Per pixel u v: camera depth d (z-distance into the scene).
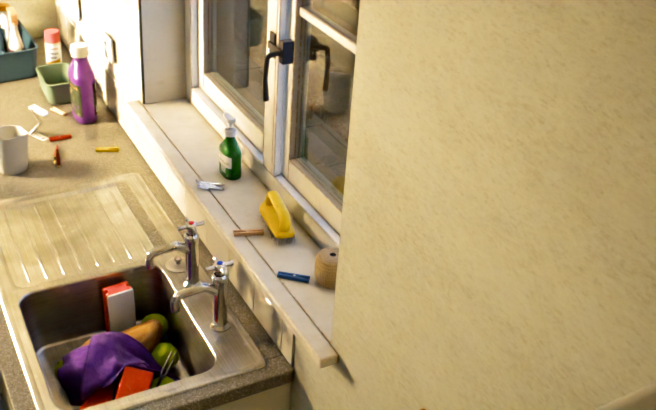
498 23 1.040
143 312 2.244
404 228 1.345
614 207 0.930
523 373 1.142
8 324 1.942
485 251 1.164
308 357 1.807
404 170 1.309
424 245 1.302
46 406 1.732
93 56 3.009
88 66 2.772
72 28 3.242
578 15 0.917
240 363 1.890
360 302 1.535
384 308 1.459
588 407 1.035
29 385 1.778
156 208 2.414
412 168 1.287
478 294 1.200
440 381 1.341
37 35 3.497
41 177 2.524
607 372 0.992
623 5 0.857
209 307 2.051
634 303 0.931
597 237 0.963
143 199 2.451
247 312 2.049
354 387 1.633
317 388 1.799
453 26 1.123
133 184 2.519
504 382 1.186
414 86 1.236
